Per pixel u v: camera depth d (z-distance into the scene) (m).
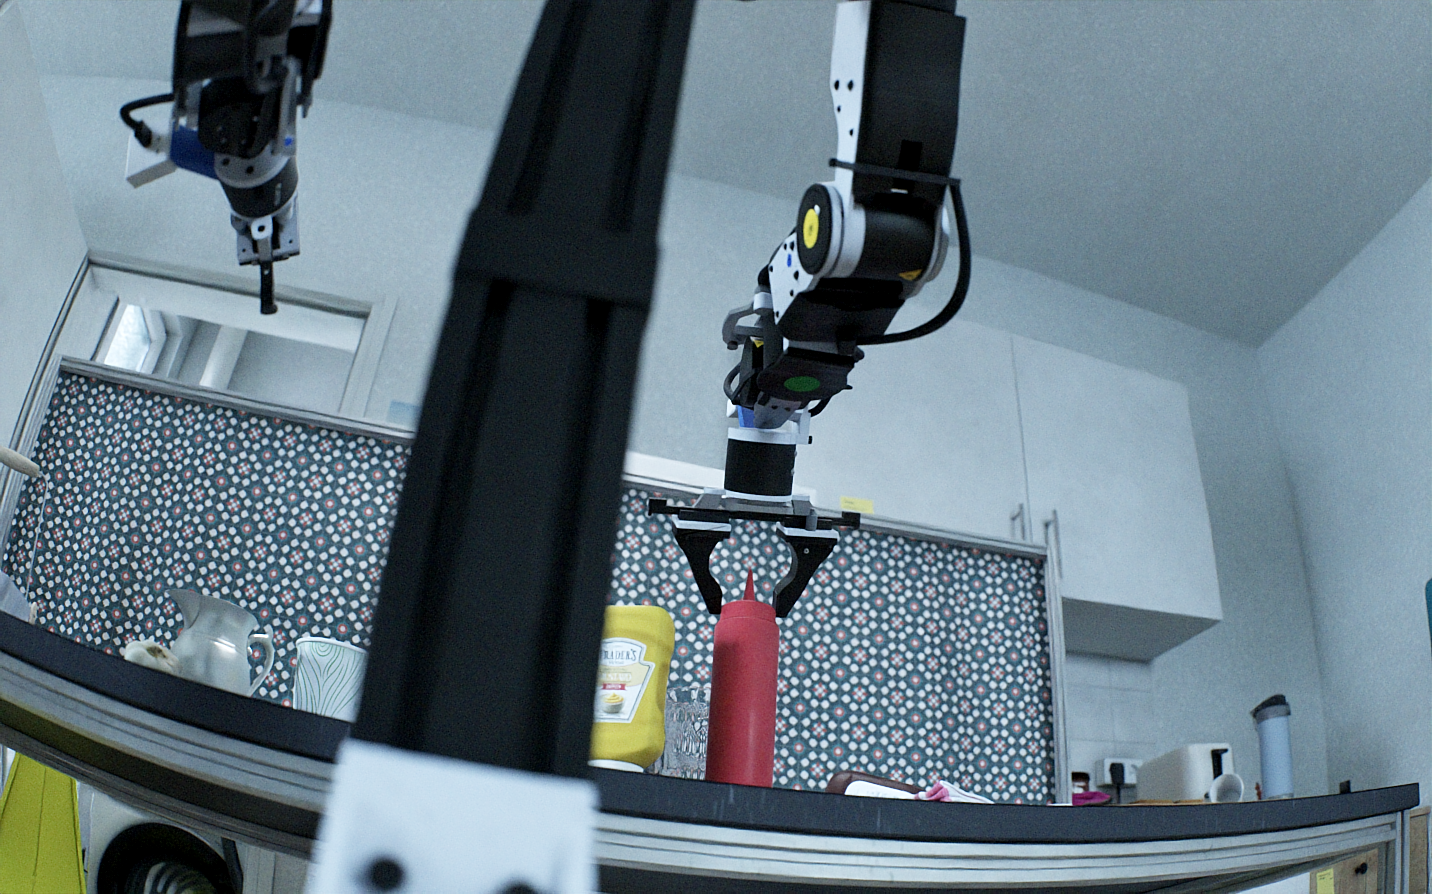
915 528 1.619
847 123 0.572
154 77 2.470
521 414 0.266
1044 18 2.312
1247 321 3.288
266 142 0.516
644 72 0.361
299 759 0.544
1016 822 0.648
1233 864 0.685
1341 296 2.972
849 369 0.697
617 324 0.289
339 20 2.378
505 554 0.246
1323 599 2.836
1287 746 1.862
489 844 0.203
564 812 0.214
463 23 2.416
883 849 0.624
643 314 0.293
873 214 0.584
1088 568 2.239
